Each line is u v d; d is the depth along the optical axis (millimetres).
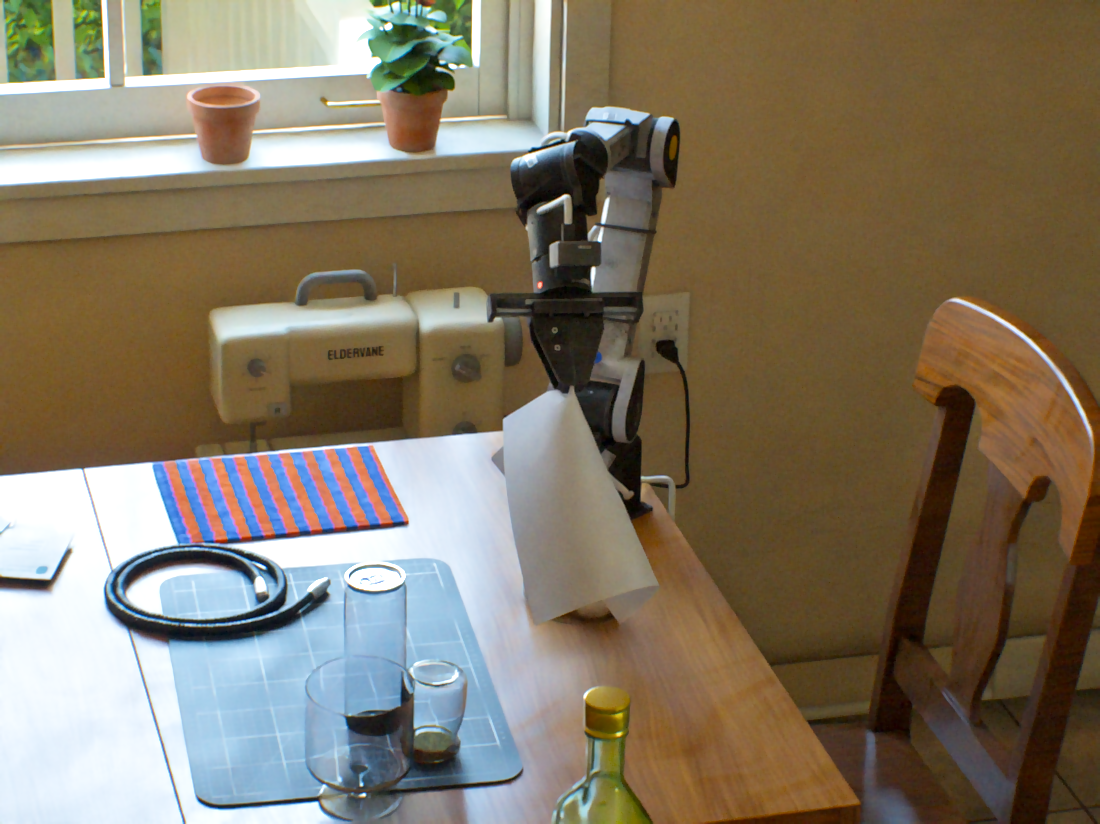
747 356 4177
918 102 4089
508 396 4106
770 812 2789
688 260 4094
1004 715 4459
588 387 3268
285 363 3793
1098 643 4508
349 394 4043
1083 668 4520
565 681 2997
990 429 3251
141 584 3160
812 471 4278
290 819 2759
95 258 3875
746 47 3991
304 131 3979
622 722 2059
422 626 3086
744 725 2929
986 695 4497
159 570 3189
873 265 4171
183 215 3865
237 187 3869
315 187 3896
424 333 3822
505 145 3948
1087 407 3052
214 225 3881
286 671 2996
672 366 4146
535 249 2986
